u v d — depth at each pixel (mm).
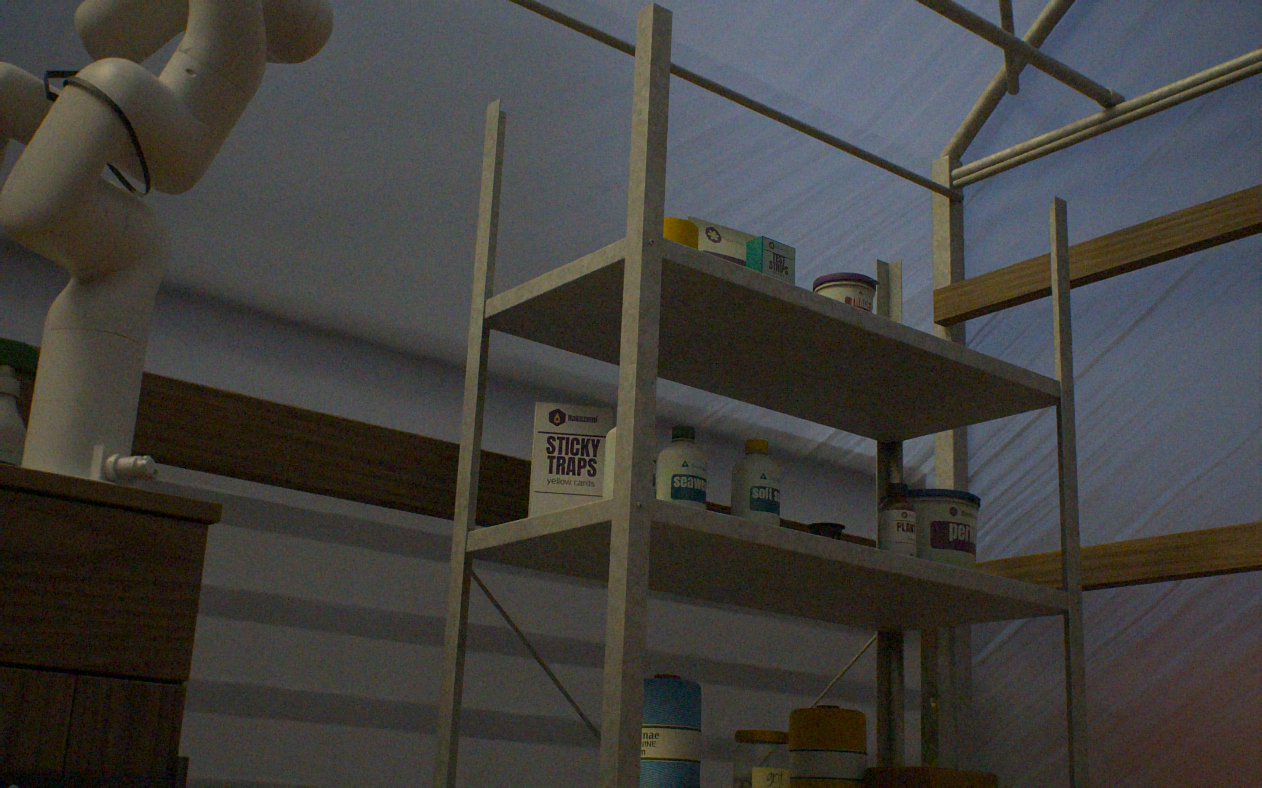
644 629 1864
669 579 2312
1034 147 3123
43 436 1386
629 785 1803
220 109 1472
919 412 2648
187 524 1376
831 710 2429
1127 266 2831
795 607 2520
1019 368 2475
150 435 2008
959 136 3288
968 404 2589
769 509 2201
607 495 2061
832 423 2740
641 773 2077
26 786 1240
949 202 3265
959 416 2661
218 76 1462
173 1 1585
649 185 2016
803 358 2389
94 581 1312
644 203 2004
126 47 1618
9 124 1672
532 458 2245
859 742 2432
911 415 2668
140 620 1331
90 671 1300
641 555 1884
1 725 1241
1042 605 2394
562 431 2260
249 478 2107
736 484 2223
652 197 2016
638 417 1925
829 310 2203
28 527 1286
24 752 1248
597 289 2133
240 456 2084
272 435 2121
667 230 2197
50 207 1375
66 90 1408
